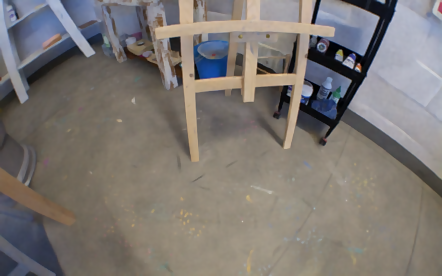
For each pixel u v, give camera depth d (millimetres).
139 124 1033
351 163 854
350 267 524
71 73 1515
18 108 1206
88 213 677
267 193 775
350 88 823
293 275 542
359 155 884
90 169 829
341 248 586
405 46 523
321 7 729
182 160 883
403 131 741
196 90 625
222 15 1204
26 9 980
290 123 804
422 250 464
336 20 716
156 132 994
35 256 468
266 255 604
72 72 1526
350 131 998
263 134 986
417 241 507
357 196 732
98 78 1390
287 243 630
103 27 1778
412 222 583
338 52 718
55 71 1610
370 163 846
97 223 653
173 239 645
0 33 710
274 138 968
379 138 893
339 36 760
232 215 715
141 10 1392
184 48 517
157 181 808
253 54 543
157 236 648
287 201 747
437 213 564
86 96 1232
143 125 1027
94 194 742
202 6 1022
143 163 867
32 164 785
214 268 575
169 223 687
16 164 656
